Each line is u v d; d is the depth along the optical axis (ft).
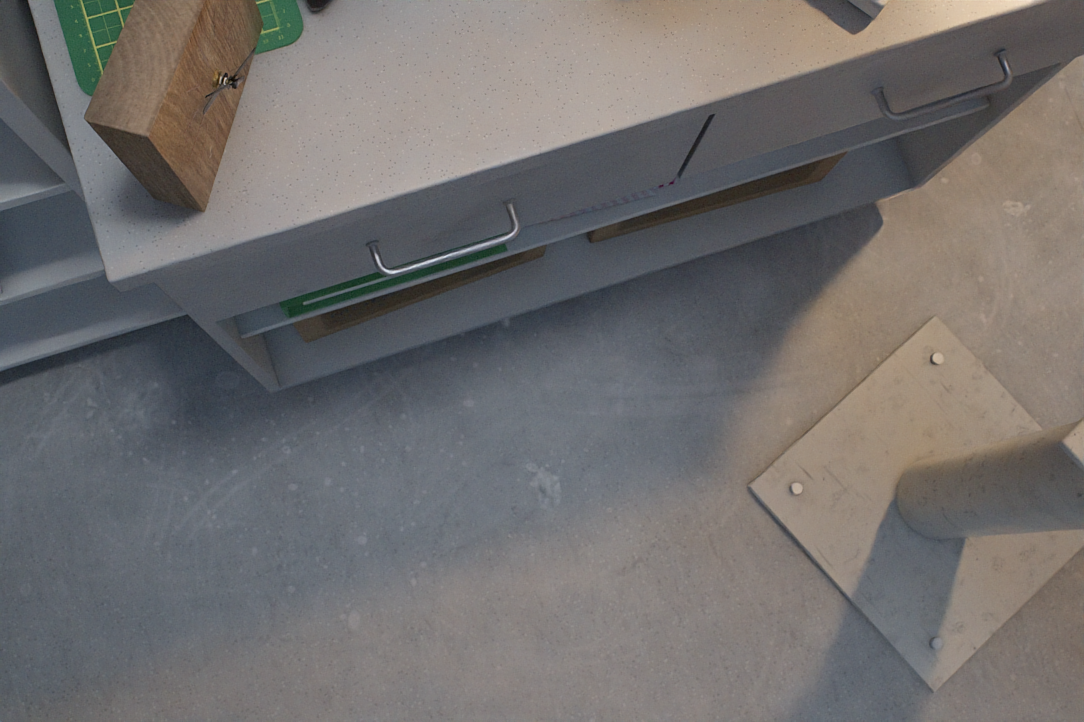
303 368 5.608
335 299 4.722
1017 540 6.019
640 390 6.078
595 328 6.121
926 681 5.865
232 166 3.112
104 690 5.656
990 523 5.116
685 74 3.238
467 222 3.707
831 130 4.079
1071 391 6.220
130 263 3.050
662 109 3.216
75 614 5.710
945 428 6.100
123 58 2.564
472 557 5.875
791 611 5.925
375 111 3.164
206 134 2.919
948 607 5.937
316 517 5.862
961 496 5.237
